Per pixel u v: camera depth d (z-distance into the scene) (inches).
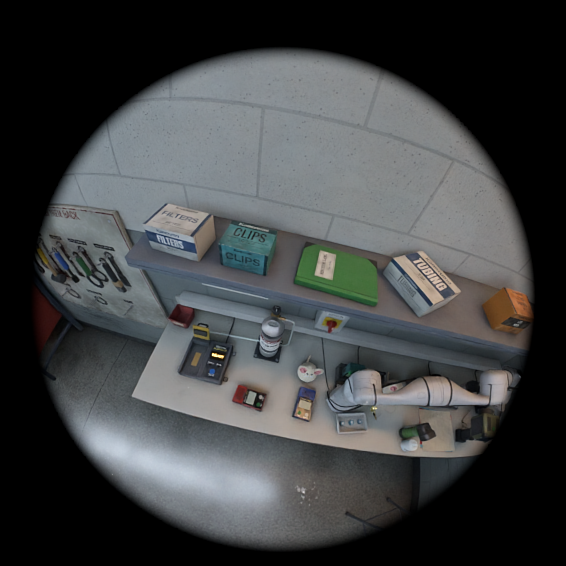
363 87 14.10
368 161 18.58
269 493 53.75
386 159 18.10
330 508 52.86
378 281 23.32
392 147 17.20
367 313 20.85
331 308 21.25
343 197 21.79
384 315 20.77
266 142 18.86
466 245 22.87
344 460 60.73
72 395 58.84
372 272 22.97
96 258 36.39
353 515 49.69
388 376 40.45
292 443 62.03
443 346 40.39
